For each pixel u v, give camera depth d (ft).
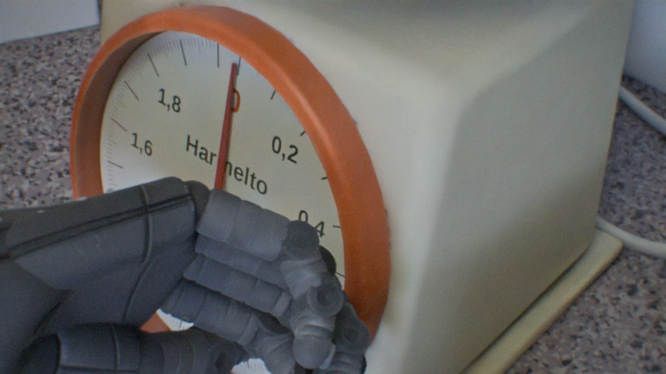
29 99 1.985
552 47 1.240
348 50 1.184
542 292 1.585
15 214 0.965
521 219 1.380
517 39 1.202
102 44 1.432
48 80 2.031
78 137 1.430
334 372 1.039
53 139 1.896
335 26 1.207
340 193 1.168
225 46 1.211
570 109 1.353
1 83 2.023
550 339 1.554
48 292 0.934
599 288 1.630
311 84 1.183
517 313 1.510
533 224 1.418
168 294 1.121
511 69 1.192
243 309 1.158
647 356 1.530
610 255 1.649
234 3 1.264
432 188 1.175
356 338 1.060
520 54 1.200
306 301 1.014
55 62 2.076
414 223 1.193
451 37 1.191
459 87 1.136
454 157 1.168
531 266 1.475
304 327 1.008
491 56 1.176
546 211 1.434
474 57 1.167
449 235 1.239
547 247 1.491
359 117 1.187
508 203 1.328
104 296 1.046
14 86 2.016
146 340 1.119
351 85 1.181
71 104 1.974
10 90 2.006
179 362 1.148
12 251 0.916
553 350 1.538
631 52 2.036
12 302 0.905
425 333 1.302
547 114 1.306
